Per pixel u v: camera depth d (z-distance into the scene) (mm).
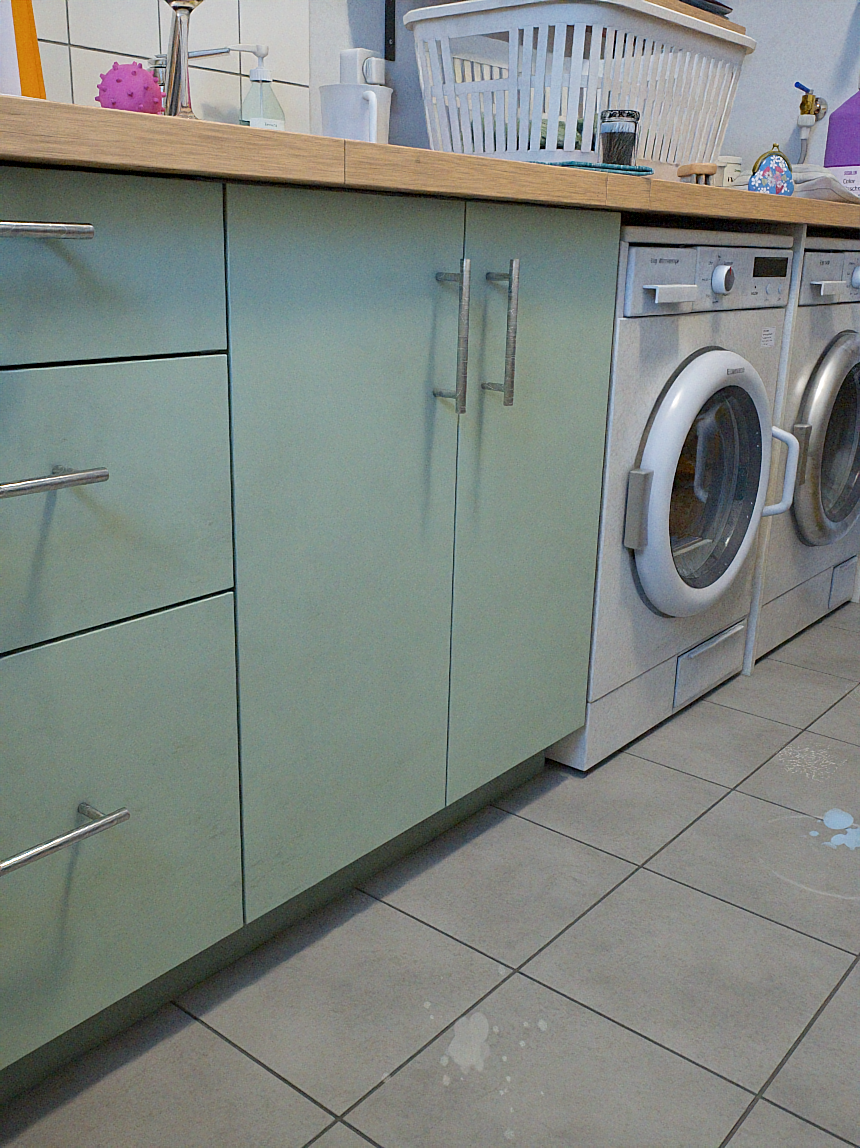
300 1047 1149
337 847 1277
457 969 1279
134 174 949
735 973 1285
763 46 2558
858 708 2048
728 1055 1154
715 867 1506
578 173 1310
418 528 1273
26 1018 977
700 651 1966
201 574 1030
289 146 957
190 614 1030
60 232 801
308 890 1363
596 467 1565
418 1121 1056
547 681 1581
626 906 1411
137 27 1535
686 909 1408
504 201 1308
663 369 1662
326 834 1256
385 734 1305
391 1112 1066
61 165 852
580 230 1410
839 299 2170
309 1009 1206
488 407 1332
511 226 1294
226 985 1242
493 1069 1125
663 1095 1097
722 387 1745
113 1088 1087
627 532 1658
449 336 1246
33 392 858
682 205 1523
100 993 1039
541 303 1375
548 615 1545
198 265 956
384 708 1293
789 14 2506
